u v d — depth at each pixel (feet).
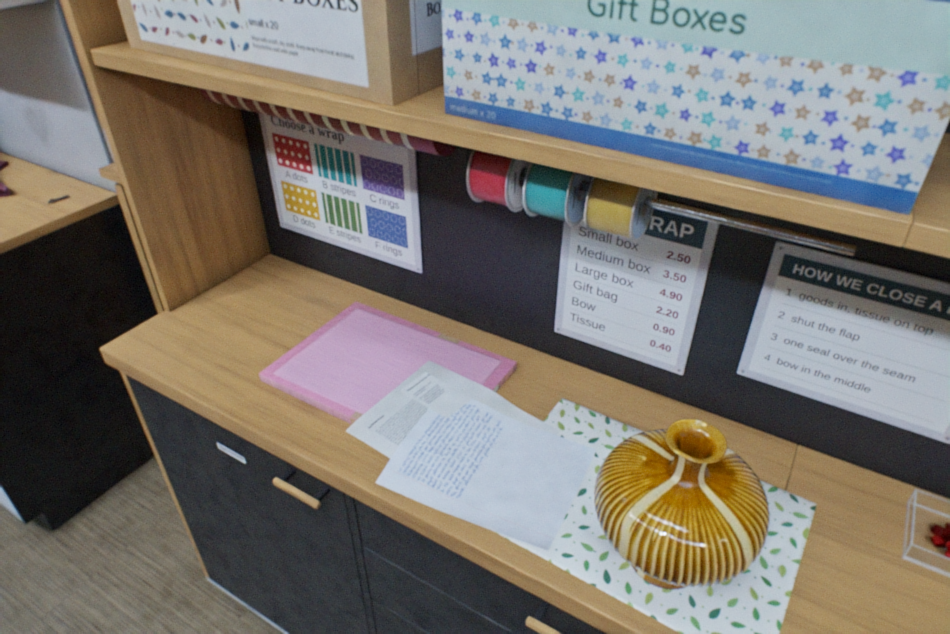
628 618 2.677
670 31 1.989
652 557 2.431
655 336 3.581
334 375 3.828
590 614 2.740
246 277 4.822
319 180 4.366
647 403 3.722
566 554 2.921
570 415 3.642
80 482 6.587
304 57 2.828
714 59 1.960
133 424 6.935
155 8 3.234
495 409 3.628
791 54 1.843
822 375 3.180
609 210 2.584
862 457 3.308
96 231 5.938
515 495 3.184
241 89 3.019
